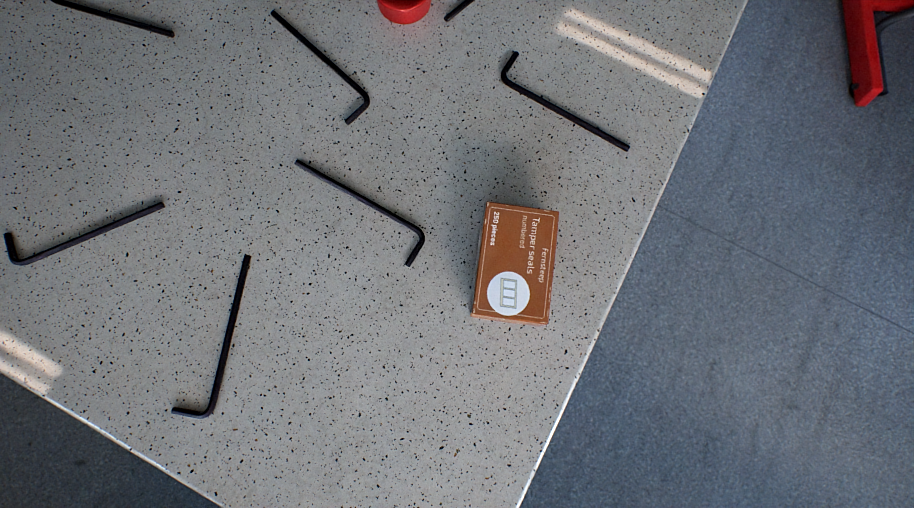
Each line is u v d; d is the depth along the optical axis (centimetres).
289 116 46.6
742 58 147.1
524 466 40.6
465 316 43.0
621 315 132.1
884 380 128.8
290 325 42.8
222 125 46.4
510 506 40.0
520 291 39.4
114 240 44.2
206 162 45.7
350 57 47.8
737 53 147.4
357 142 46.1
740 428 126.4
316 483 40.3
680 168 140.2
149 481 123.8
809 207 138.0
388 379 41.9
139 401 41.5
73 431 126.2
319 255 44.0
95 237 44.3
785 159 140.8
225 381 41.9
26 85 47.2
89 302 43.2
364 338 42.6
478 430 41.1
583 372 129.2
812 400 127.8
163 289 43.4
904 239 136.3
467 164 45.7
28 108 46.8
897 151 141.4
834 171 140.2
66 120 46.5
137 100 46.9
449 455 40.7
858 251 135.6
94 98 47.0
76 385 41.8
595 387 128.5
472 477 40.4
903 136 142.3
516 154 45.9
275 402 41.5
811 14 150.1
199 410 41.4
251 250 44.1
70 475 124.1
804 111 143.8
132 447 40.8
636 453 125.3
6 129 46.3
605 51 48.0
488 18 48.7
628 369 129.3
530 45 48.1
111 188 45.2
